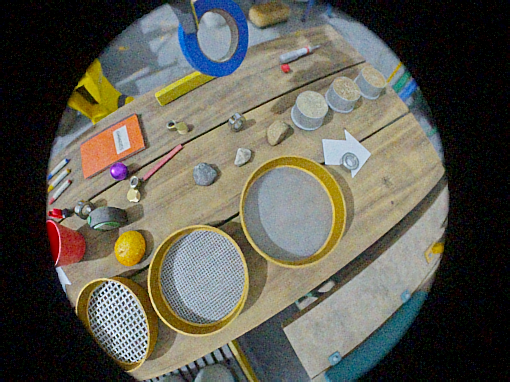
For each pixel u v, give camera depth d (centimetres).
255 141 45.8
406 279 56.2
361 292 55.6
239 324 36.1
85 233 40.1
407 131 47.3
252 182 37.7
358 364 43.7
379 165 44.5
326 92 49.3
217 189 42.8
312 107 43.1
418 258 57.8
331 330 53.0
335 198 35.4
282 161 36.7
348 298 55.3
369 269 57.3
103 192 42.6
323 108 43.1
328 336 52.6
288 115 47.6
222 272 38.6
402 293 55.1
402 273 56.8
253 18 162.4
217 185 43.0
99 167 42.8
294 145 45.6
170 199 42.2
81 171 44.0
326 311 54.4
